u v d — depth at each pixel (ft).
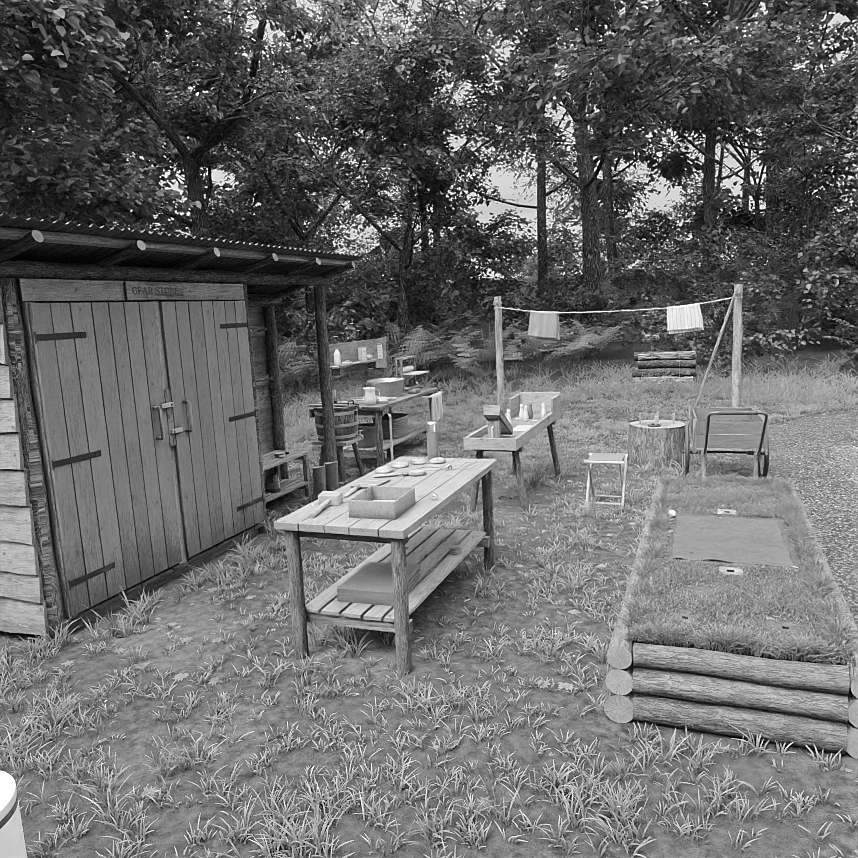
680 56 55.742
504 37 60.210
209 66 47.033
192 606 14.730
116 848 8.036
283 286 23.247
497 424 19.681
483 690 11.000
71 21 28.099
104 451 14.130
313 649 12.596
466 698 10.797
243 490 18.374
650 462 24.590
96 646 12.889
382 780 8.998
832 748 9.019
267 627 13.562
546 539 17.911
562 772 8.799
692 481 18.034
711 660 9.434
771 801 8.311
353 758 9.467
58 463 13.124
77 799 8.896
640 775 8.863
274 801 8.475
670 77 55.282
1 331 12.252
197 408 16.669
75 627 13.854
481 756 9.381
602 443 29.644
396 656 11.608
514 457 19.918
